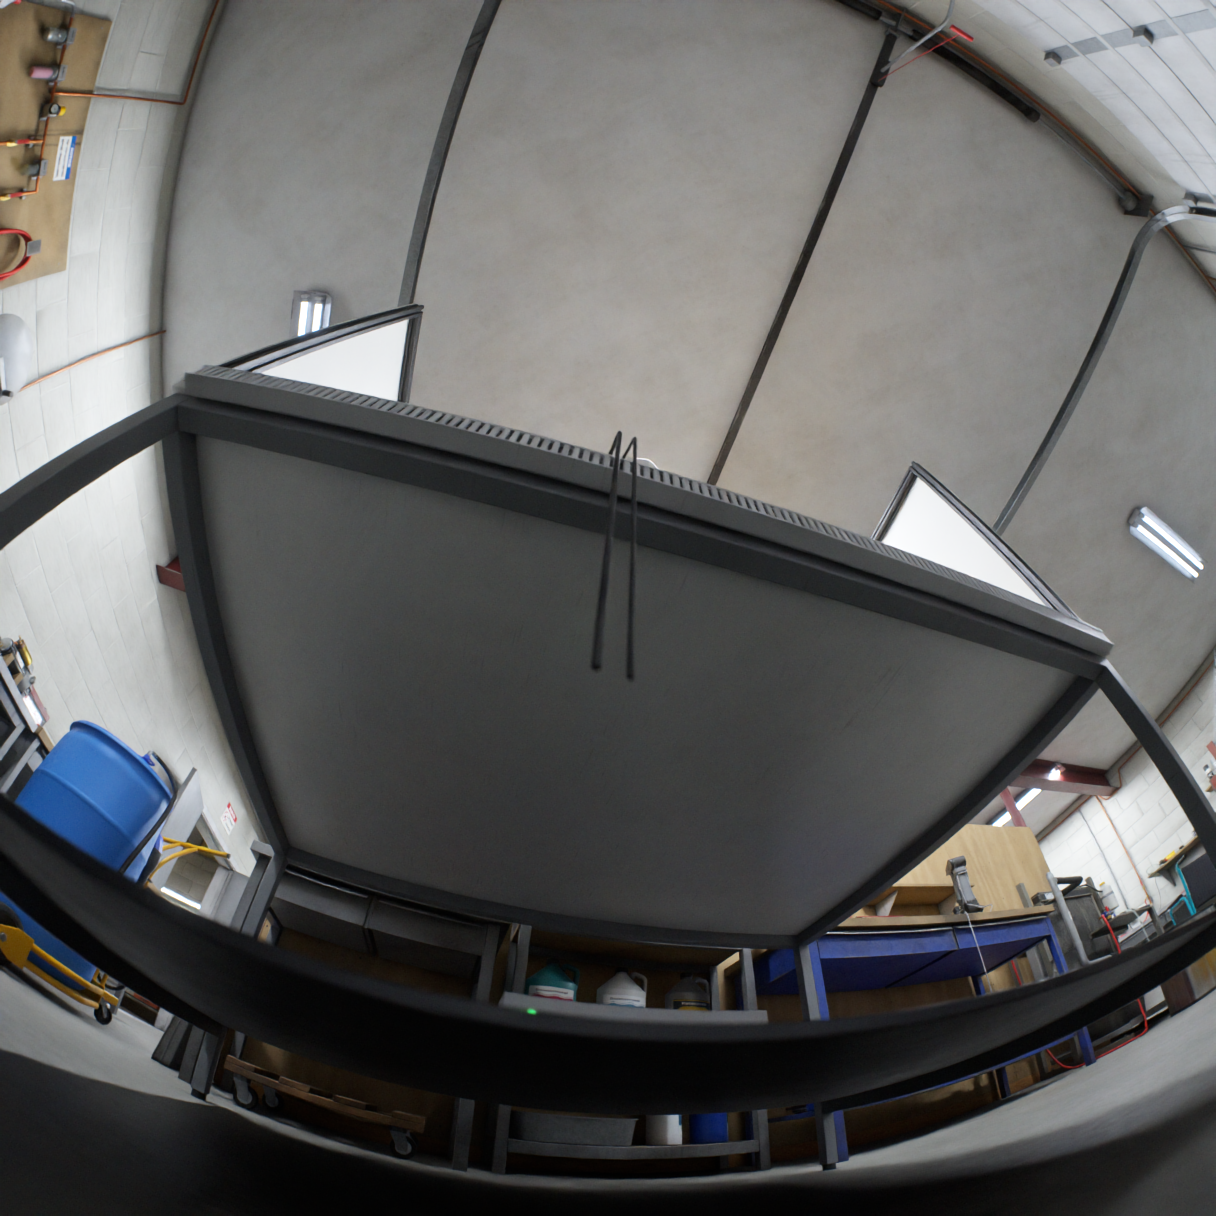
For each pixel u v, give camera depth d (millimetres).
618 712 862
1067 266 1887
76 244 1222
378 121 1659
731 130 1735
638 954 1885
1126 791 3990
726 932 1429
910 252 1979
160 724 2967
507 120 1711
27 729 1265
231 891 4134
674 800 1005
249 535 680
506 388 2413
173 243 1835
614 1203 616
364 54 1446
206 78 1326
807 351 2286
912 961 1726
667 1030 228
